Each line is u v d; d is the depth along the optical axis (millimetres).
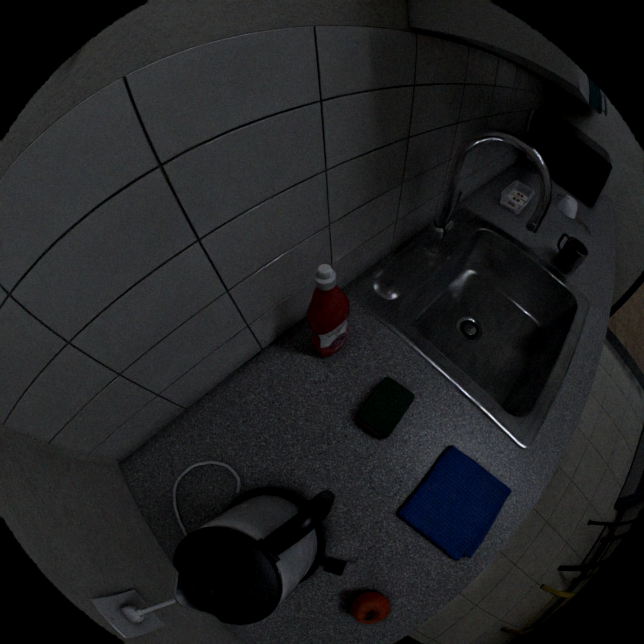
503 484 359
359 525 372
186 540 200
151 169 194
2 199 90
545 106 750
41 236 148
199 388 476
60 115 96
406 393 447
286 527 218
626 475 820
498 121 557
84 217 175
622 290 1082
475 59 314
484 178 774
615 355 1291
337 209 411
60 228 160
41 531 141
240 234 320
